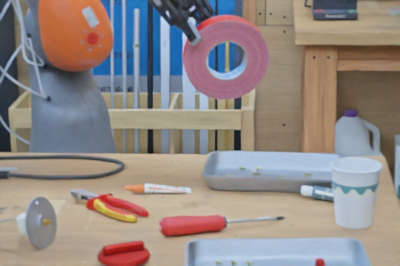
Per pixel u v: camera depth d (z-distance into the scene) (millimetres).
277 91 3660
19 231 1638
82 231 1634
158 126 3290
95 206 1710
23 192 1814
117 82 3630
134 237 1607
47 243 1577
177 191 1794
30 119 3315
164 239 1597
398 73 3611
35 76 2317
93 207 1715
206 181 1811
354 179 1597
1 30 3467
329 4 3173
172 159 1984
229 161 1925
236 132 3475
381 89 3631
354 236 1599
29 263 1516
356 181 1598
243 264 1497
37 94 2267
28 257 1537
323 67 3046
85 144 2285
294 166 1910
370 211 1625
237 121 3266
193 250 1507
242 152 1920
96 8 2196
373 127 3539
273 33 3604
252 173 1874
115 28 3596
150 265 1503
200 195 1787
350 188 1604
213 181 1798
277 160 1913
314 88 3065
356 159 1663
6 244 1587
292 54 3620
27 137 3513
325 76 3053
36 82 2315
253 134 3292
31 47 2250
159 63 3607
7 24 3543
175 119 3279
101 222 1670
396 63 3066
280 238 1514
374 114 3657
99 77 3631
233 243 1512
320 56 3037
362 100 3647
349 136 3485
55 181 1869
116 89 3634
